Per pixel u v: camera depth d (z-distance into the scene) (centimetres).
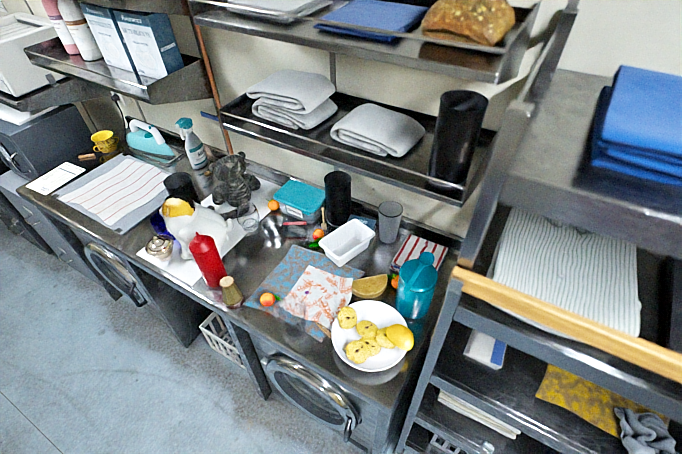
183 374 202.4
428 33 74.9
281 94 106.3
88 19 138.3
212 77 144.3
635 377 71.6
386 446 150.7
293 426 182.6
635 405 101.9
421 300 110.3
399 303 116.4
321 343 113.1
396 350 109.1
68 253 230.2
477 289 70.7
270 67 130.5
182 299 194.9
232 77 143.5
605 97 69.9
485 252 94.5
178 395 194.6
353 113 106.9
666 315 80.7
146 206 158.4
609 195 54.5
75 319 228.5
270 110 113.4
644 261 91.1
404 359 108.8
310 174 155.9
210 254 118.0
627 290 78.7
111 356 210.9
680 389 69.8
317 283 128.5
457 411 135.8
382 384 104.0
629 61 78.6
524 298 66.6
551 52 81.8
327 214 146.5
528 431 99.1
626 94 63.3
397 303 118.0
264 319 119.5
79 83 183.0
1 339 220.4
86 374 204.0
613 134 55.0
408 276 108.5
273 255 138.2
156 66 135.3
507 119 49.9
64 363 208.8
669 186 55.5
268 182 168.3
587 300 77.1
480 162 89.9
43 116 184.6
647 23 73.5
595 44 79.8
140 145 185.5
